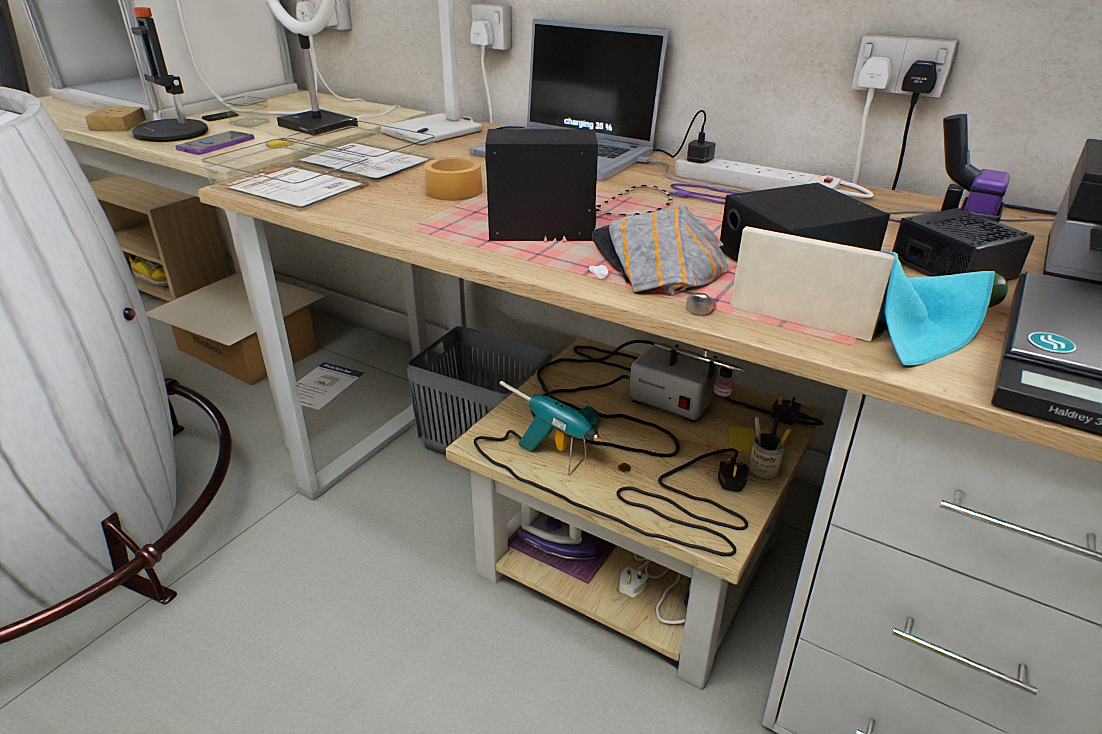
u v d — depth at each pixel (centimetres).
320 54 202.6
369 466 183.6
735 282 95.0
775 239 90.0
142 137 160.1
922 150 136.0
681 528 118.5
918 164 137.3
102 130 167.3
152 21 154.1
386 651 138.2
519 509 170.9
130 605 147.1
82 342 128.7
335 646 139.1
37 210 120.2
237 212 131.5
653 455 134.0
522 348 185.0
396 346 233.8
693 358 140.4
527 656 137.5
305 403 206.5
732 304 96.5
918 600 97.5
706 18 145.5
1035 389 76.4
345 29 191.1
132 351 141.5
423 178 142.0
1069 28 118.2
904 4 127.8
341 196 132.6
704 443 137.4
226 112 180.5
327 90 207.1
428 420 188.9
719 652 138.8
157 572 154.3
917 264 108.8
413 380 177.4
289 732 124.9
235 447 189.6
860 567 99.9
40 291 120.7
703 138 141.6
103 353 133.2
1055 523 83.6
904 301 86.0
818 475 177.0
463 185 130.5
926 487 89.7
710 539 116.5
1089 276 102.6
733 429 141.2
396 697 130.3
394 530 164.8
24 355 119.9
